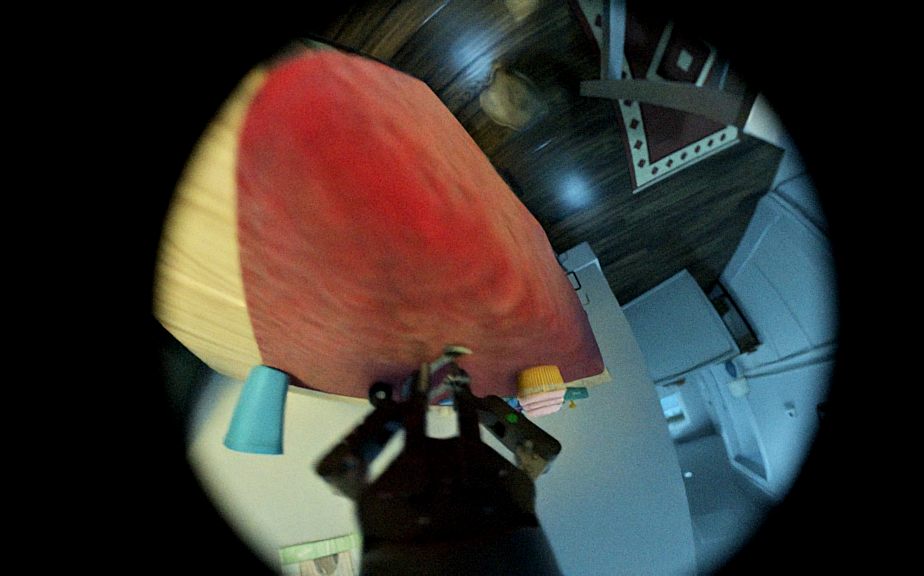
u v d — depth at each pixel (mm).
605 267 1088
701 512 1268
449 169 58
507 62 302
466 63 297
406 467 63
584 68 305
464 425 93
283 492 210
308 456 299
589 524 428
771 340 811
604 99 376
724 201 639
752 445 1315
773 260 643
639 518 355
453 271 70
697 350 992
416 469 63
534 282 99
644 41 201
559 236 865
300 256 52
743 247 888
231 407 202
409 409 101
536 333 126
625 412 544
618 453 498
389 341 117
